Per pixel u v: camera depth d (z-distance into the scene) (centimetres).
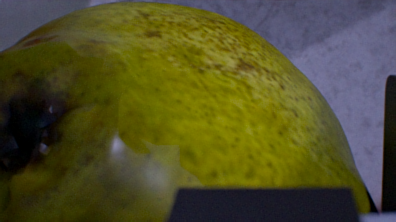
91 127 8.3
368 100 23.2
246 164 8.7
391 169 10.6
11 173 8.7
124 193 8.1
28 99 9.0
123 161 8.1
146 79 8.9
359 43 22.7
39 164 8.4
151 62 9.2
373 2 22.4
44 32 10.1
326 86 23.1
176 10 10.9
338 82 23.0
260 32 22.7
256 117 9.2
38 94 8.9
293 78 10.7
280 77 10.3
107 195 8.0
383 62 22.9
